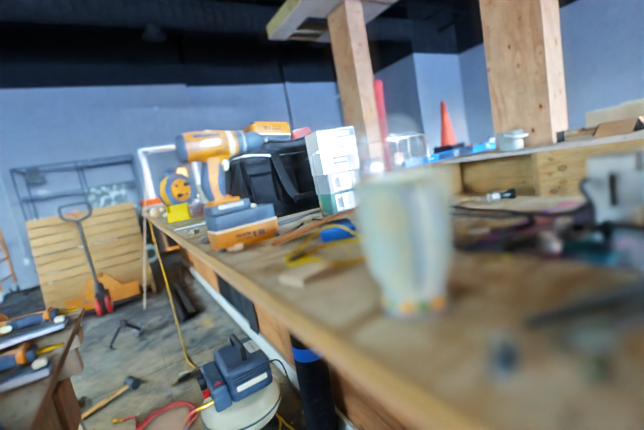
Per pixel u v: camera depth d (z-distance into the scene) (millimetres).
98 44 5966
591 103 6378
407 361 220
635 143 1496
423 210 219
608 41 5969
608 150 1583
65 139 5742
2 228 5335
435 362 214
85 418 1737
